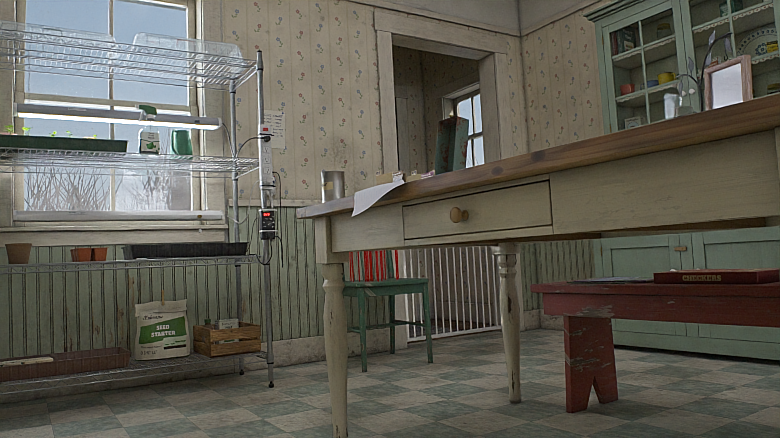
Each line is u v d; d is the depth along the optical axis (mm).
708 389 2280
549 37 4360
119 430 2125
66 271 2565
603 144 951
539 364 3020
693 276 1743
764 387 2245
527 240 1764
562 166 1046
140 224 3103
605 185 1011
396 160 3874
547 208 1121
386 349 3712
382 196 1520
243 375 3126
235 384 2894
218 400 2558
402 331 3783
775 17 2736
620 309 1906
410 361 3316
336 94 3703
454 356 3406
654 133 874
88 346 2843
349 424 2089
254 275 3316
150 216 2733
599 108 3991
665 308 1774
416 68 5693
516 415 2091
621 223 984
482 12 4423
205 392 2734
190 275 3131
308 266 3494
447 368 3051
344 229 1805
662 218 920
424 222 1455
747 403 2041
